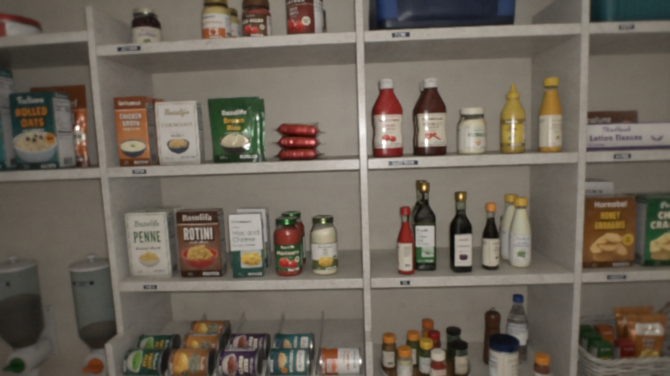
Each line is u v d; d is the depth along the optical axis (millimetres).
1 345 1563
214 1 1136
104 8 1394
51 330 1532
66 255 1507
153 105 1209
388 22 1085
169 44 1090
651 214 1129
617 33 1046
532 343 1412
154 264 1204
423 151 1144
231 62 1273
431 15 1078
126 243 1228
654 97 1354
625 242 1143
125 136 1154
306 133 1134
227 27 1157
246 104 1152
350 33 1068
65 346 1551
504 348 1151
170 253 1205
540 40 1108
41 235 1502
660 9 1080
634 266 1154
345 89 1394
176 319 1518
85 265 1355
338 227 1452
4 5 1406
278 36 1076
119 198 1199
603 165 1388
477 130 1138
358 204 1439
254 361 1135
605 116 1228
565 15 1121
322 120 1409
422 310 1475
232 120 1150
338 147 1418
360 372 1122
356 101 1397
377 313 1484
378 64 1380
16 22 1176
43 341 1513
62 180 1473
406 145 1408
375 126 1133
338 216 1447
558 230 1206
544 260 1246
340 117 1406
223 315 1509
